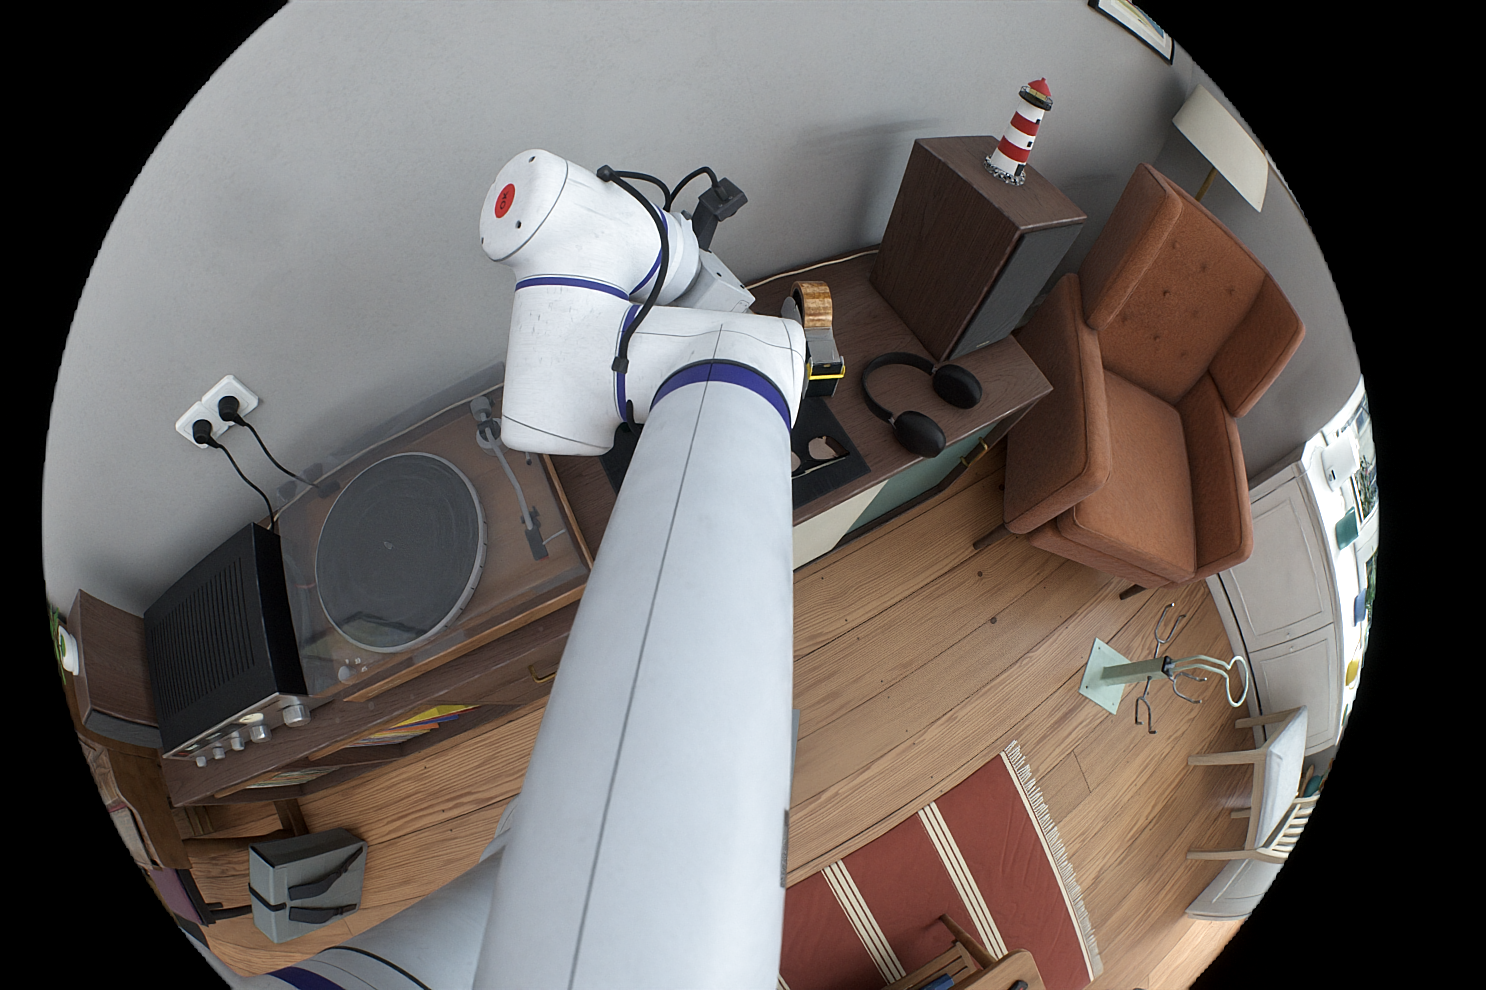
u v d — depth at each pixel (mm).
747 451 252
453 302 655
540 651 713
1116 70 567
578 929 100
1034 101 435
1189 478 1097
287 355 547
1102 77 600
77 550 382
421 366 726
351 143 363
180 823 1021
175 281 320
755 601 191
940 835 1176
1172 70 485
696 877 115
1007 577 1437
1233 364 901
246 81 181
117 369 312
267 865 703
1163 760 1196
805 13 441
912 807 1215
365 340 618
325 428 706
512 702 1027
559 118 481
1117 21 365
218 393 495
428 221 518
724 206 430
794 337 361
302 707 574
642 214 384
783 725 171
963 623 1391
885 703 1318
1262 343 751
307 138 319
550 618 688
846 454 747
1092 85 632
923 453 743
